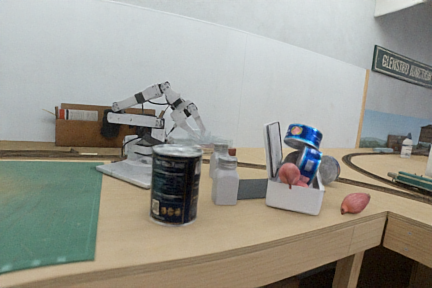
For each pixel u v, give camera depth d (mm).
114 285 254
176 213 361
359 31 1497
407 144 1340
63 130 792
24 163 562
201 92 1069
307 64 1307
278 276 368
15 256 244
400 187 670
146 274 269
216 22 1070
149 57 953
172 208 359
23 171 506
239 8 1107
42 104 815
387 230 490
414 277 920
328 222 417
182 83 1027
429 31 1873
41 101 812
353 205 447
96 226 327
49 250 260
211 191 501
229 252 316
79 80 857
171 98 582
